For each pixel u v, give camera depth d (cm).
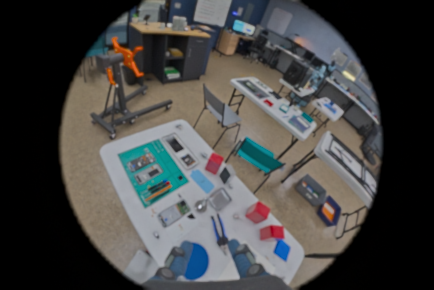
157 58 242.8
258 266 9.2
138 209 62.0
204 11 344.8
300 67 274.1
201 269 52.2
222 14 385.3
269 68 589.8
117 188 64.5
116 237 102.7
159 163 80.2
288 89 480.5
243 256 12.0
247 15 497.2
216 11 366.0
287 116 167.8
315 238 154.7
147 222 59.9
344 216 183.9
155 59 249.2
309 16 431.9
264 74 504.1
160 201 67.6
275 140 257.4
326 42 438.1
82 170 125.2
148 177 72.9
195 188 77.6
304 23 458.7
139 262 76.2
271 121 297.1
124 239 104.1
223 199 78.2
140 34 176.3
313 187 201.8
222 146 207.1
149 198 66.0
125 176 69.5
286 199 180.6
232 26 496.2
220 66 418.1
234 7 436.8
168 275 8.4
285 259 65.5
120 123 163.7
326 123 398.4
